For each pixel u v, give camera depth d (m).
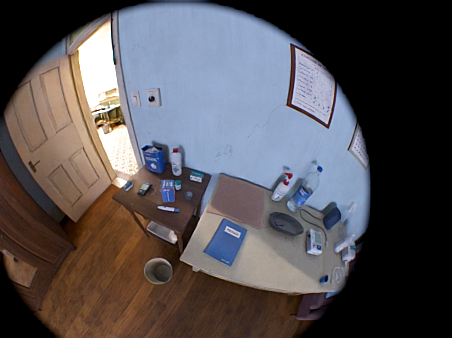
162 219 0.633
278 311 0.559
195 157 0.812
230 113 0.510
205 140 0.689
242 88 0.390
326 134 0.265
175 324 0.675
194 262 0.448
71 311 0.570
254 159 0.614
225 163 0.733
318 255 0.329
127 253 1.168
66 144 0.999
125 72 0.522
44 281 0.589
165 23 0.209
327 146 0.293
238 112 0.486
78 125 1.042
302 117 0.314
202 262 0.446
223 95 0.459
